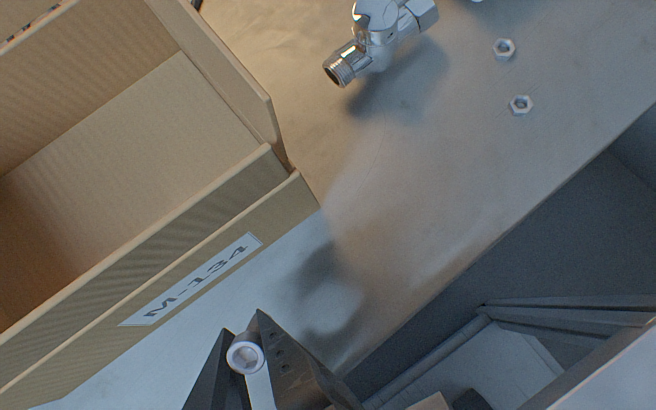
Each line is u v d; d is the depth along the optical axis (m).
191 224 0.215
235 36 0.395
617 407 0.391
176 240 0.223
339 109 0.378
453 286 1.177
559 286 1.157
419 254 0.356
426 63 0.379
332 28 0.389
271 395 0.348
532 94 0.368
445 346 1.024
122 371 0.360
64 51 0.323
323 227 0.365
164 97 0.385
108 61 0.354
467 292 1.172
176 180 0.373
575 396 0.395
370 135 0.373
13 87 0.322
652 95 0.361
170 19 0.264
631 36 0.369
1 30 0.284
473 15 0.382
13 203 0.381
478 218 0.357
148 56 0.375
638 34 0.369
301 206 0.327
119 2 0.318
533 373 0.992
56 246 0.373
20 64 0.310
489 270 1.176
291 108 0.382
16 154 0.375
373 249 0.359
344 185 0.368
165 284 0.283
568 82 0.367
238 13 0.398
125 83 0.384
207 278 0.328
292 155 0.375
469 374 1.001
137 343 0.362
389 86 0.378
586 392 0.395
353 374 1.163
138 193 0.374
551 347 1.137
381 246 0.359
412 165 0.367
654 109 0.967
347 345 0.350
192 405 0.254
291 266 0.362
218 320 0.360
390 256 0.357
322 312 0.355
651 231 1.160
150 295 0.283
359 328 0.351
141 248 0.197
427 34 0.382
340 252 0.361
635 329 0.425
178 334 0.361
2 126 0.343
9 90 0.322
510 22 0.378
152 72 0.389
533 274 1.166
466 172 0.363
